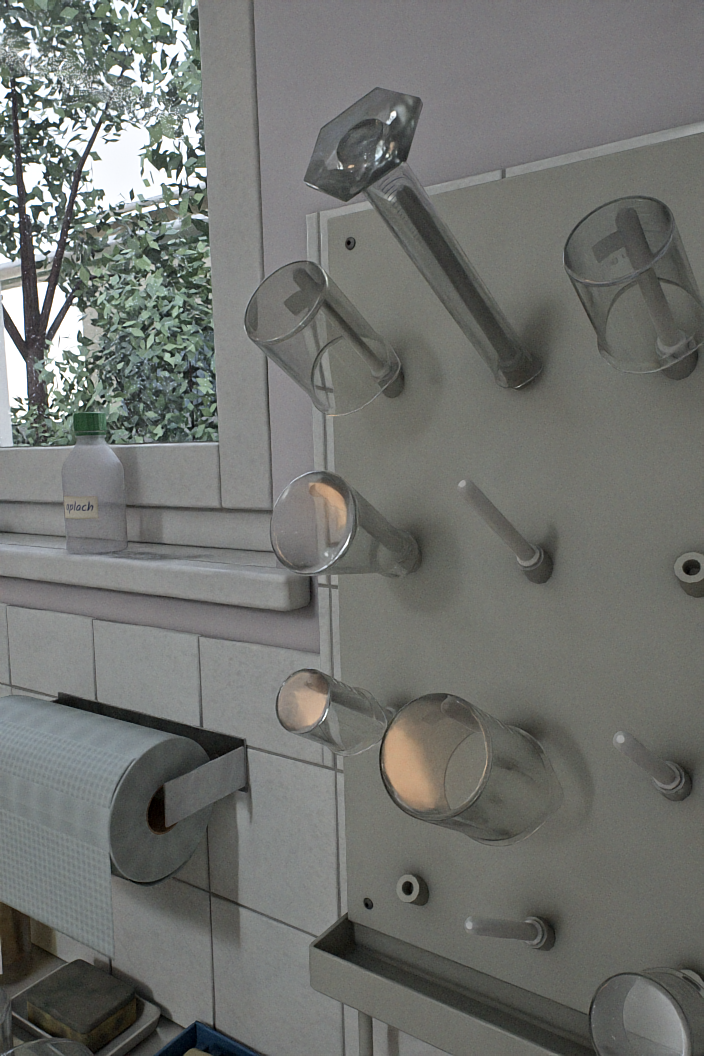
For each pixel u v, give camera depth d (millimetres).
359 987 597
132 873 652
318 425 645
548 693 540
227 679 732
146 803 661
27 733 726
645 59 488
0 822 722
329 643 662
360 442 606
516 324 527
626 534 500
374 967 642
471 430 553
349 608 628
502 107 541
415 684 600
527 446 531
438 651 585
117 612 825
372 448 601
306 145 634
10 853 717
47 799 676
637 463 492
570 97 515
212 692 745
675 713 494
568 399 512
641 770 509
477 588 562
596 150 501
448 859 598
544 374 519
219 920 770
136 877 655
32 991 825
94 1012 791
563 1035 566
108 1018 795
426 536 582
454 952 604
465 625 571
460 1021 549
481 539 557
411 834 615
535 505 532
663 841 506
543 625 537
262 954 741
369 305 590
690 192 461
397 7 578
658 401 481
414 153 581
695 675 485
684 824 498
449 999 604
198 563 728
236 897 753
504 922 504
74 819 655
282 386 672
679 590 485
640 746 420
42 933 946
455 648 577
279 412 677
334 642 658
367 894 646
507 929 502
